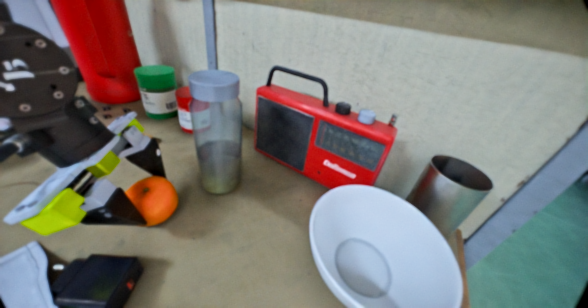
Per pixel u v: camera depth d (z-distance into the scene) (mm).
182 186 330
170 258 241
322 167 344
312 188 362
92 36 403
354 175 317
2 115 122
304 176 385
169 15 516
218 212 300
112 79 486
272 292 226
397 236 268
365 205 288
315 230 243
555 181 255
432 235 238
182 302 209
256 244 268
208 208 303
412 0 261
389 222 277
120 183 320
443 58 268
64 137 188
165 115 483
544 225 1379
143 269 224
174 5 492
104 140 213
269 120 363
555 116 237
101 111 483
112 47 459
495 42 238
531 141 256
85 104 222
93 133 205
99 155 202
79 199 178
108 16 434
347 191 279
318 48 351
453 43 257
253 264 247
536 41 222
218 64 494
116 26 451
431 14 257
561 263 1157
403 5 268
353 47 321
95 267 200
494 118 265
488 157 285
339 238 274
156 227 269
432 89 288
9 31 120
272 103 344
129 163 357
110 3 430
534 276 1076
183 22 500
